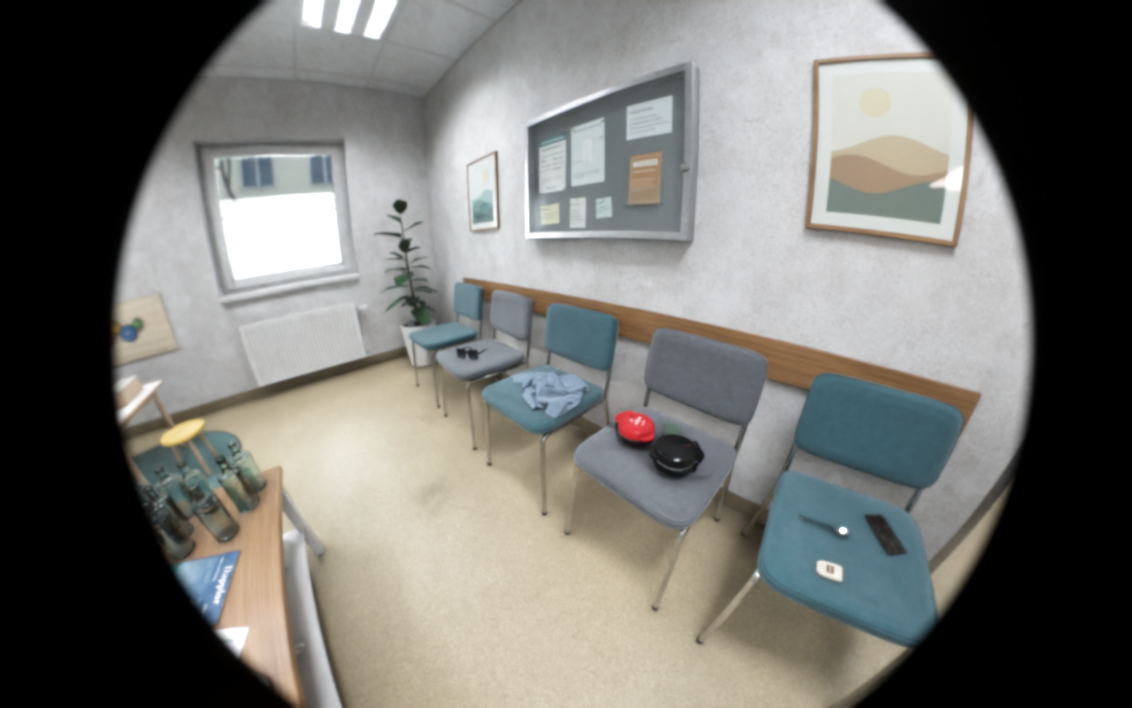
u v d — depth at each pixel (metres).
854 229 0.637
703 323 1.067
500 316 1.851
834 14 0.465
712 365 0.947
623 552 1.004
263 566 0.450
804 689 0.465
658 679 0.576
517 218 1.717
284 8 0.821
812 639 0.590
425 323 2.358
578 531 1.103
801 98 0.628
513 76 1.415
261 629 0.326
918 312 0.571
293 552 0.706
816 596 0.416
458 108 1.901
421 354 2.581
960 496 0.514
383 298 2.596
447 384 2.315
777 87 0.660
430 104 2.221
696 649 0.644
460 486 1.315
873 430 0.609
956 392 0.511
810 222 0.719
